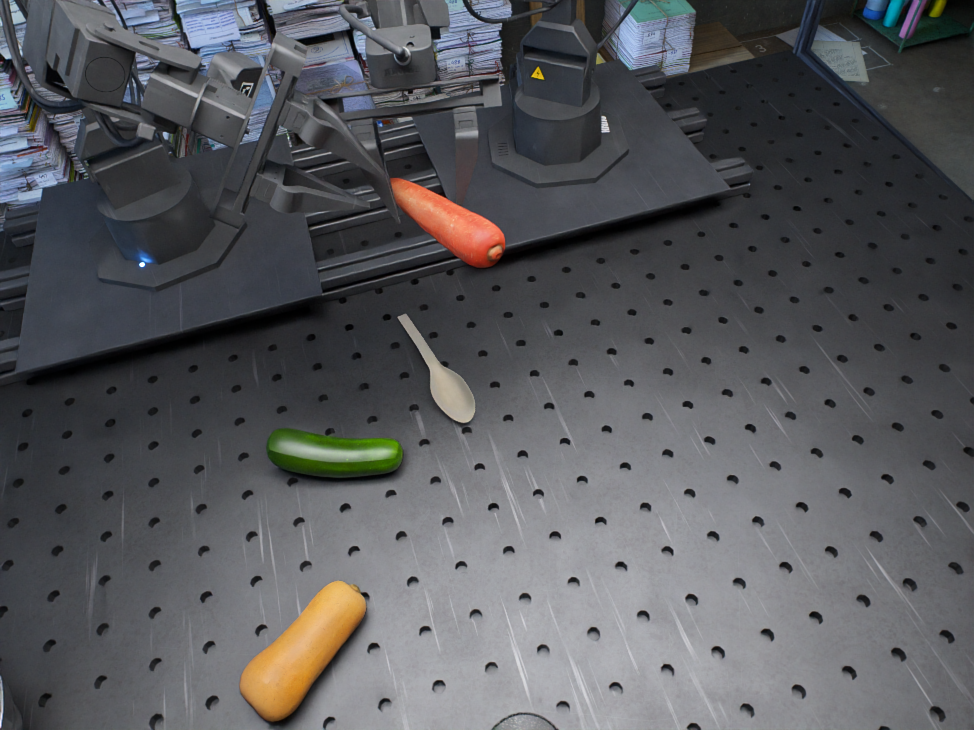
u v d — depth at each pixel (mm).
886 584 683
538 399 843
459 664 661
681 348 878
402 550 735
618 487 765
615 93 1156
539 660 659
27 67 2057
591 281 959
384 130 1141
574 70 955
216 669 672
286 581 722
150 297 925
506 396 849
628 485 766
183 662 678
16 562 753
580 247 1002
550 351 888
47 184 2254
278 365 900
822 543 713
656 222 1025
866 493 743
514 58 2782
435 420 833
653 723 621
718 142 1134
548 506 756
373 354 902
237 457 818
